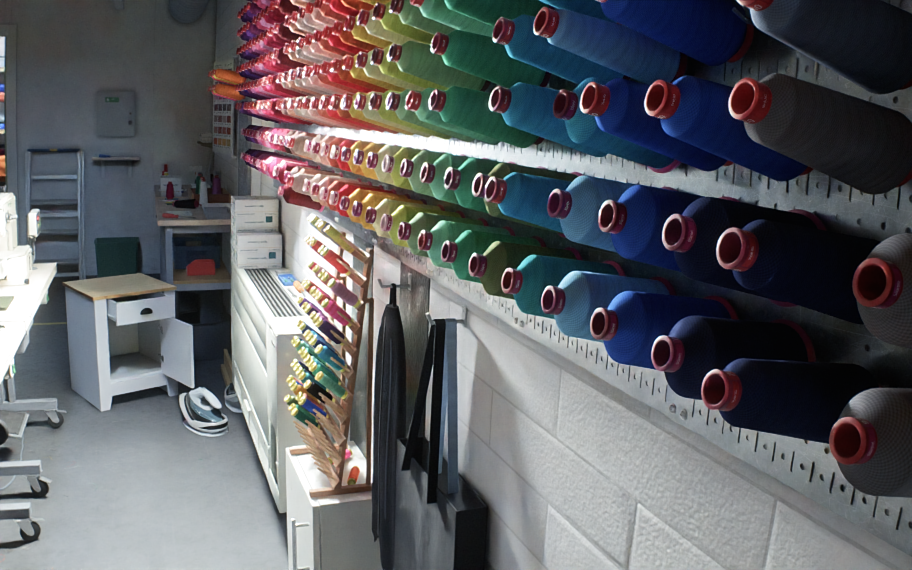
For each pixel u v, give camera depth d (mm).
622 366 982
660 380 909
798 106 511
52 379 4149
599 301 832
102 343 3716
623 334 745
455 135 1303
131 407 3844
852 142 531
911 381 591
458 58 1061
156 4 6192
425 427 1743
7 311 2600
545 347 1215
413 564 1613
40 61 5938
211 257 4835
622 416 1021
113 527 2692
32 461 2839
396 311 1771
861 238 580
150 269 6565
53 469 3092
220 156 6019
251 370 2948
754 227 547
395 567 1736
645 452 975
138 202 6432
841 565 678
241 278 3133
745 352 655
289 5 2314
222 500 2971
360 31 1507
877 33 522
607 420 1055
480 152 1370
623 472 1021
